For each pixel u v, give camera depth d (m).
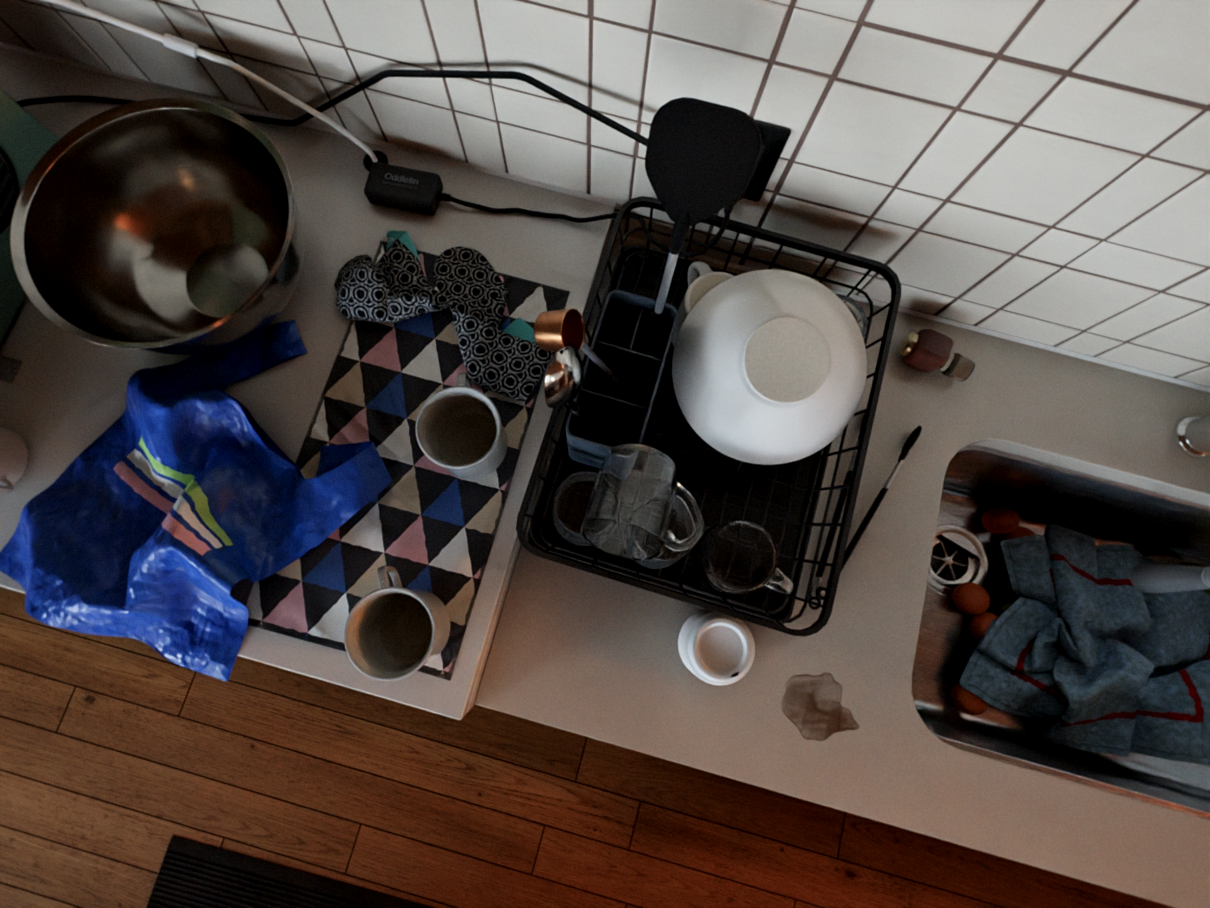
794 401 0.621
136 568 0.655
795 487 0.772
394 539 0.723
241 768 1.531
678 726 0.757
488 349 0.753
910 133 0.586
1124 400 0.851
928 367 0.828
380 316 0.753
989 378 0.854
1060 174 0.584
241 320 0.655
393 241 0.790
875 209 0.699
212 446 0.729
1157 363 0.833
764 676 0.770
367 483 0.701
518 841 1.511
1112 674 0.909
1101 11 0.442
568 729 0.754
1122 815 0.746
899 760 0.754
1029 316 0.812
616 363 0.704
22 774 1.519
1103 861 0.736
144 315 0.744
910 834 1.531
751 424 0.647
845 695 0.768
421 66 0.676
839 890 1.503
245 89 0.797
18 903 1.464
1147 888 0.731
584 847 1.511
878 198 0.679
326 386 0.758
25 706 1.550
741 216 0.772
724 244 0.839
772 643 0.778
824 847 1.521
